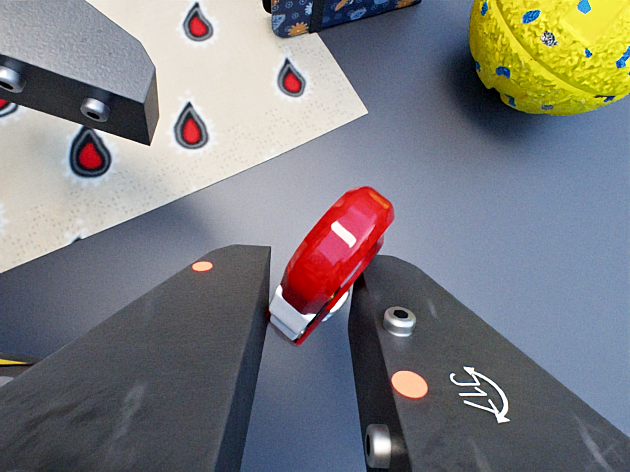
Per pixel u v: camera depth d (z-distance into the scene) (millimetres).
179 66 179
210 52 182
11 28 79
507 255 175
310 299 60
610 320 172
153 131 108
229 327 68
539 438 52
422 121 185
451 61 193
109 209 163
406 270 96
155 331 66
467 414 54
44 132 167
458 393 58
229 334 66
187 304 74
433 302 82
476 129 187
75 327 153
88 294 156
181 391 54
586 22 127
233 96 178
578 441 52
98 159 167
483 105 190
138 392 53
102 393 53
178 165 169
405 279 91
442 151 183
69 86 85
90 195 163
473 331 74
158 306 73
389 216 60
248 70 182
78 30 84
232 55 183
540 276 174
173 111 174
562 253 177
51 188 163
